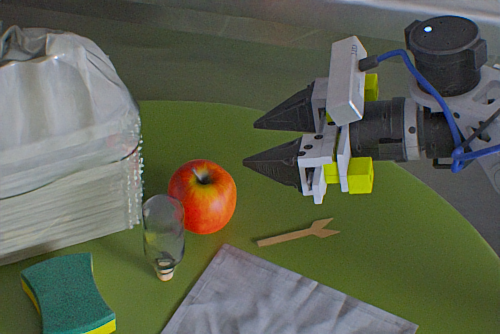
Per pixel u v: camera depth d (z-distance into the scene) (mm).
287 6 1316
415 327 1240
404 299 1264
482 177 1499
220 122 1420
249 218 1329
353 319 1245
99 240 1305
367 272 1285
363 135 1194
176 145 1396
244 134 1409
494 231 1563
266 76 1449
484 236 1574
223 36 1380
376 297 1265
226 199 1277
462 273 1287
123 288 1265
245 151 1392
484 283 1280
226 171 1300
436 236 1319
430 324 1245
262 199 1347
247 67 1445
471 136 1128
